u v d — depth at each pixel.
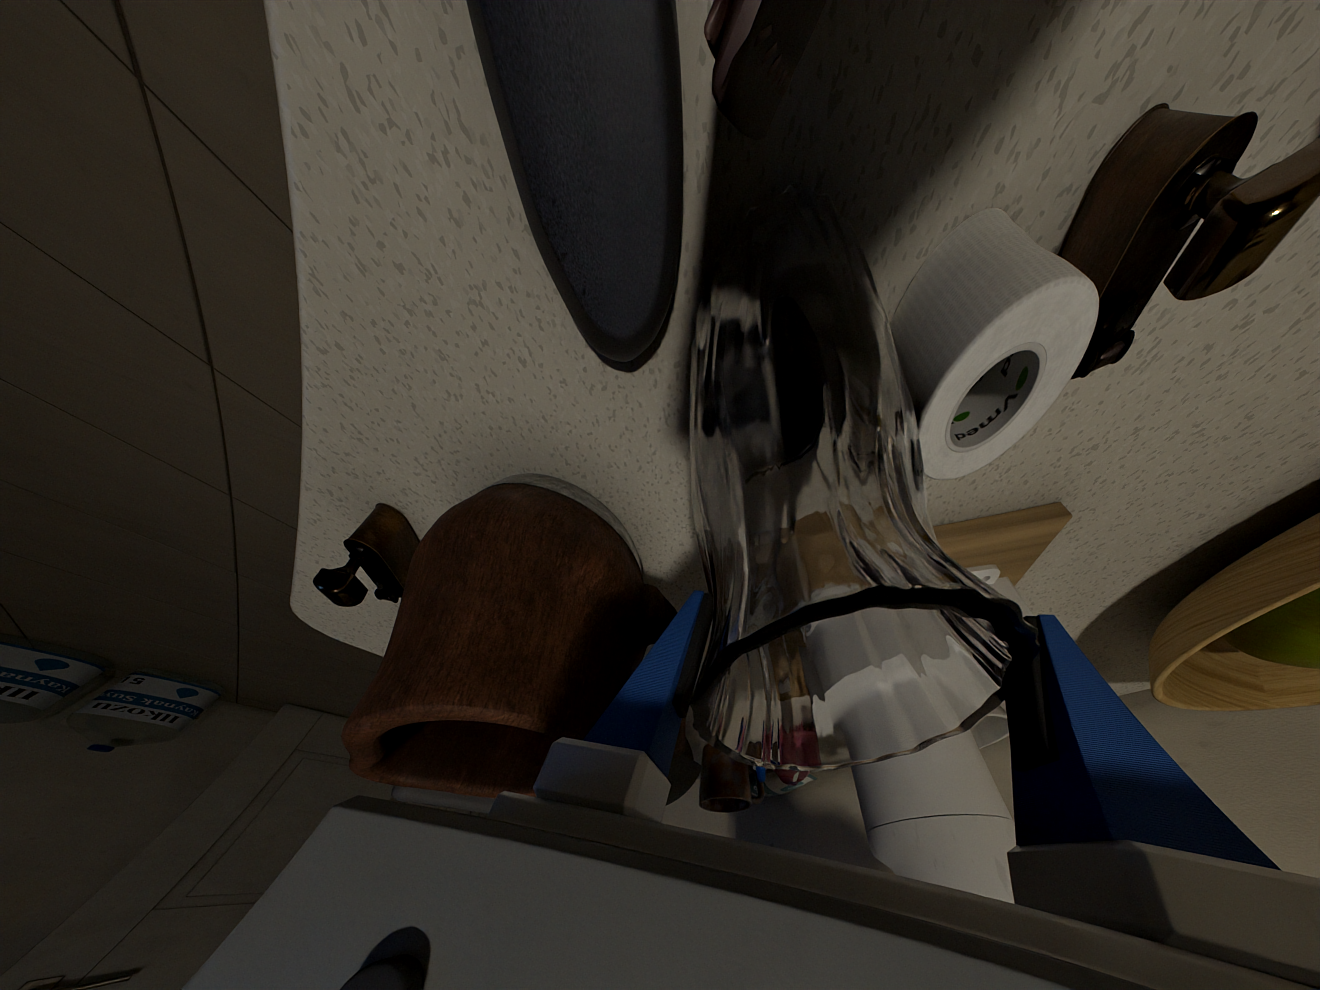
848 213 0.147
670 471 0.211
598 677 0.175
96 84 0.596
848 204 0.145
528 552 0.167
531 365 0.177
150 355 0.782
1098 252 0.143
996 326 0.118
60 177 0.654
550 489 0.199
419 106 0.138
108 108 0.606
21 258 0.721
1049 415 0.197
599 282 0.142
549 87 0.120
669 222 0.134
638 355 0.173
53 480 0.992
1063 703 0.062
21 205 0.681
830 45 0.129
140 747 1.609
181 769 1.643
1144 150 0.137
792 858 0.051
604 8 0.113
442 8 0.128
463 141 0.140
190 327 0.743
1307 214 0.163
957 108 0.136
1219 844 0.050
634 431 0.195
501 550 0.164
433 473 0.217
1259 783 0.366
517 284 0.159
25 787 1.472
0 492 1.032
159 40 0.568
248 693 1.719
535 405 0.188
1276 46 0.140
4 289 0.752
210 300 0.713
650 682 0.071
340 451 0.212
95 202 0.663
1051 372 0.128
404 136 0.141
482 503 0.175
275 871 1.589
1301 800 0.353
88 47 0.581
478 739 0.213
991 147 0.141
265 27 0.548
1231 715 0.389
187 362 0.780
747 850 0.052
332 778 1.776
